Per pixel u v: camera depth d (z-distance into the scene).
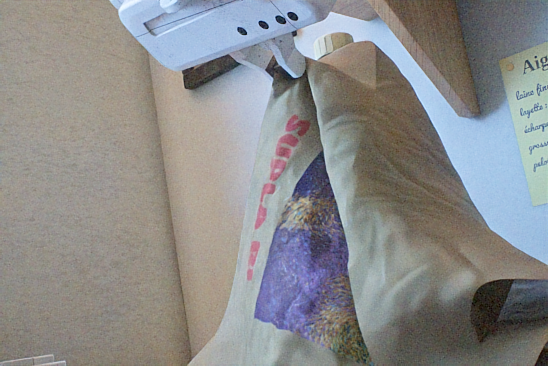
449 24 0.923
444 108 0.956
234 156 1.217
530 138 0.876
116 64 1.325
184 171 1.302
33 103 1.195
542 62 0.868
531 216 0.874
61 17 1.272
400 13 0.853
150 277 1.262
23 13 1.224
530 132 0.876
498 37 0.908
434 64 0.876
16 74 1.188
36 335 1.103
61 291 1.147
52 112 1.214
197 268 1.273
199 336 1.265
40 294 1.123
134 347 1.208
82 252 1.188
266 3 0.530
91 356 1.154
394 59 1.010
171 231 1.315
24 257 1.121
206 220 1.260
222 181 1.235
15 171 1.145
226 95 1.234
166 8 0.564
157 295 1.262
